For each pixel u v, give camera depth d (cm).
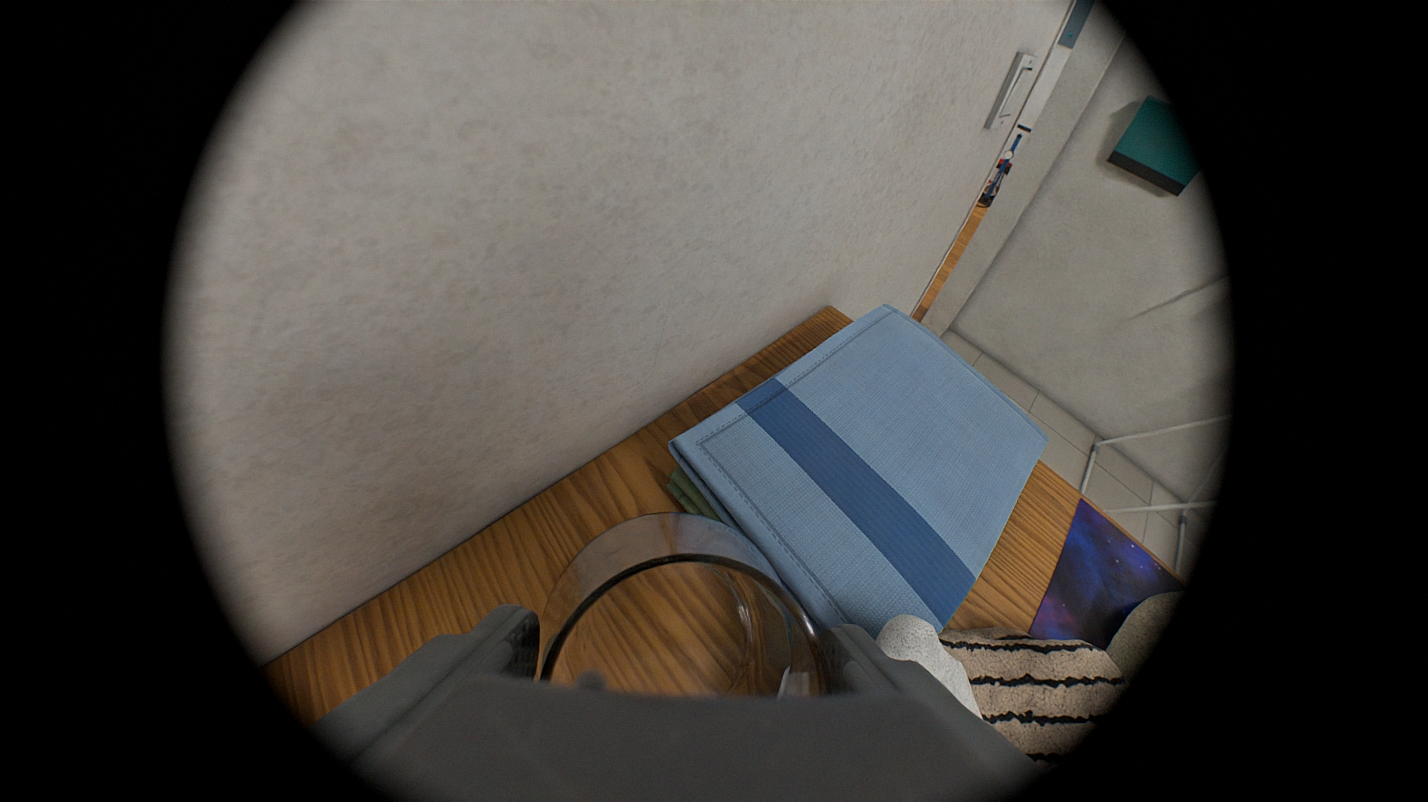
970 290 145.8
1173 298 99.5
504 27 9.2
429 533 20.1
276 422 11.0
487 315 14.8
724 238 21.9
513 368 17.4
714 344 28.9
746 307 28.7
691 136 15.9
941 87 27.6
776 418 23.4
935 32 22.3
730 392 31.4
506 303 15.1
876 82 21.8
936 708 5.7
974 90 32.2
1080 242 116.9
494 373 16.8
